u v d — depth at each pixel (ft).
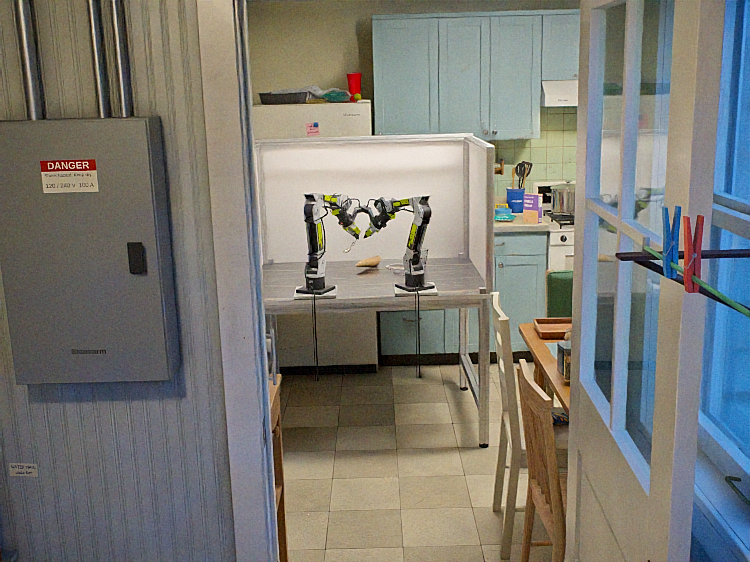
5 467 7.039
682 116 3.967
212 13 6.162
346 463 13.469
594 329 6.388
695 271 2.612
